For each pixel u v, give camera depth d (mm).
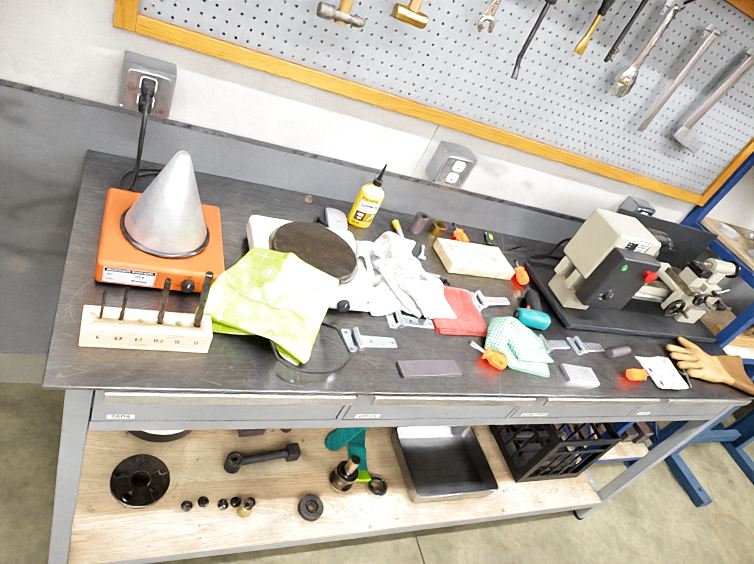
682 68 1484
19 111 1113
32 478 1477
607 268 1408
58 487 999
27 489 1452
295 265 1061
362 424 1144
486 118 1422
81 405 855
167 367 868
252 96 1231
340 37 1168
